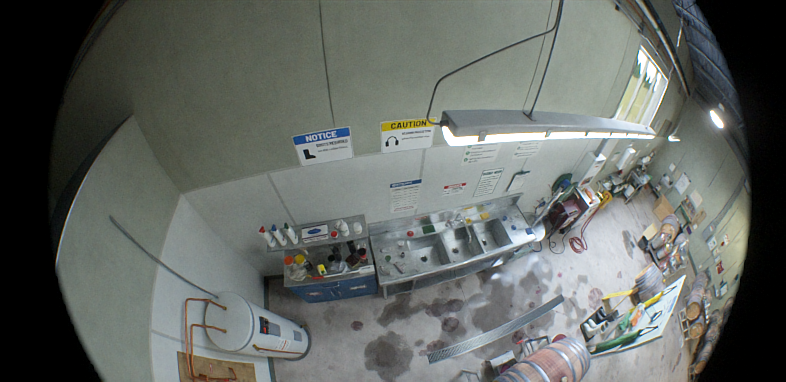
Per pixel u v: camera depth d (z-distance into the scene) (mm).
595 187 3508
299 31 858
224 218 1682
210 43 691
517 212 2703
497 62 1239
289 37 864
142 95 621
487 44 1129
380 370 2140
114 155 501
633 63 1248
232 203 1584
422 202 2229
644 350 1442
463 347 2424
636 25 789
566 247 3284
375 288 2594
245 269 2246
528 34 1081
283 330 1739
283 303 2627
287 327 1873
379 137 1522
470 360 2208
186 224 1324
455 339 2420
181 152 1067
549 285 2839
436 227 2543
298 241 1903
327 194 1815
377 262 2238
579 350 1236
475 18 985
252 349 1229
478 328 2504
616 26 920
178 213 1233
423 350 2332
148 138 842
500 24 1022
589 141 2190
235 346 1074
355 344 2358
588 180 2605
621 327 1528
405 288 2699
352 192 1873
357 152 1573
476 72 1281
